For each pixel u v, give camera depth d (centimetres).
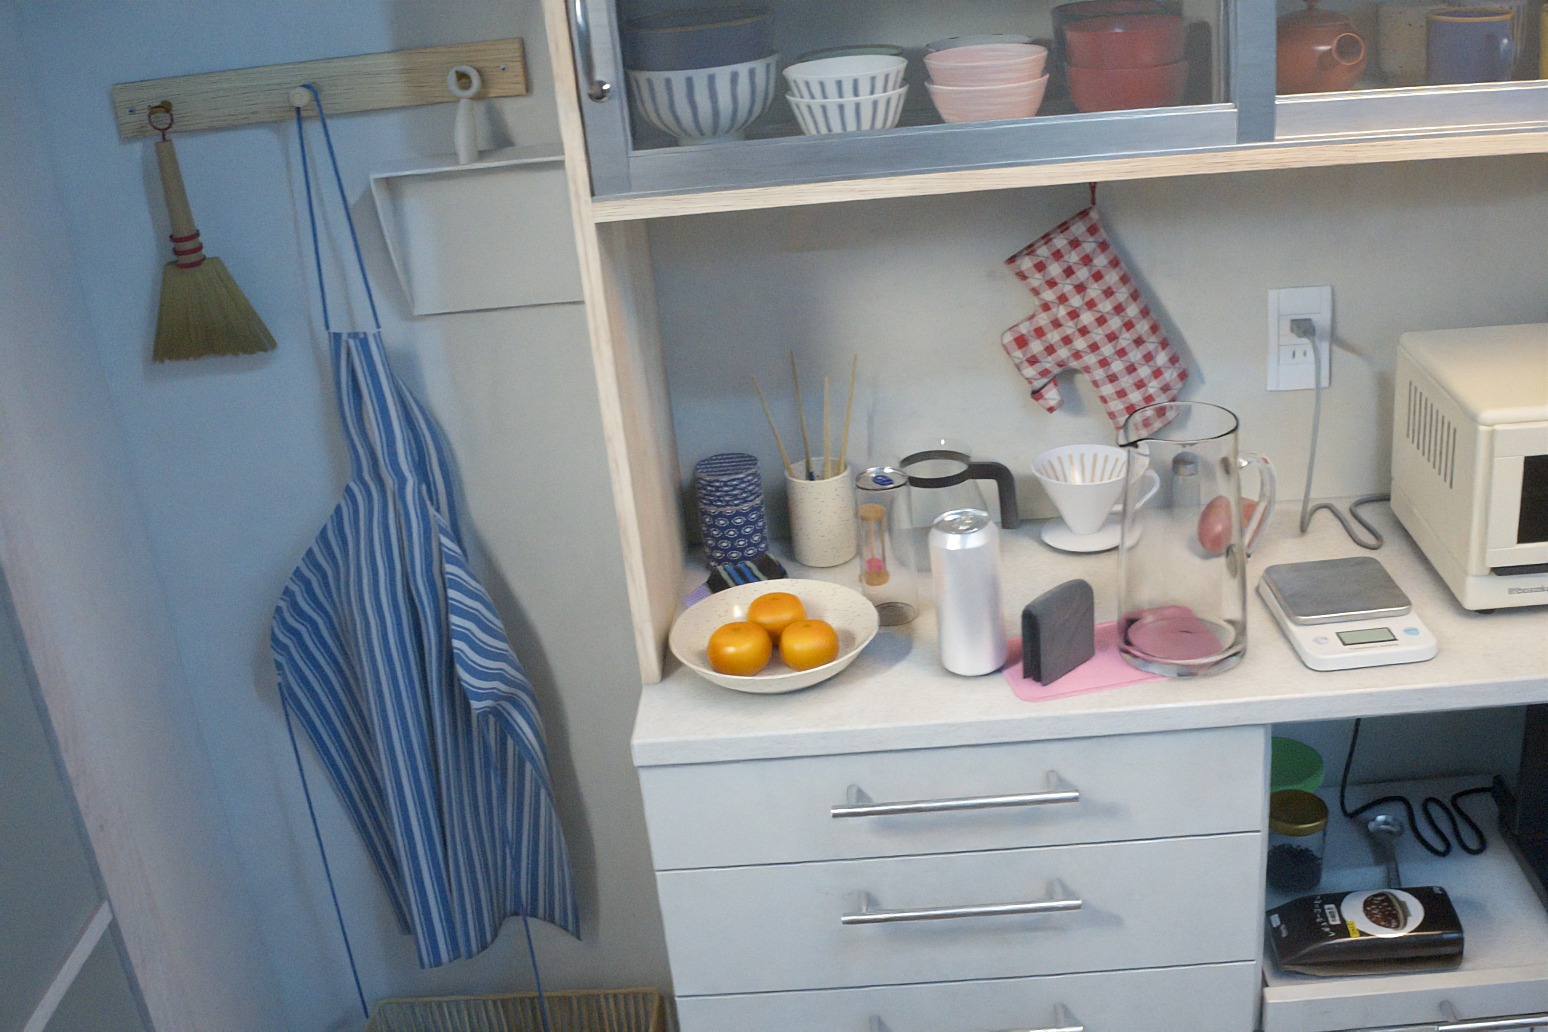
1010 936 163.1
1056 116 141.0
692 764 155.6
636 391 162.0
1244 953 163.5
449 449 191.8
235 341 183.0
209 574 199.2
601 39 138.8
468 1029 223.5
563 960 222.0
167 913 193.8
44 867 161.6
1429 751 203.5
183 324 181.4
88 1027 167.2
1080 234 174.1
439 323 185.5
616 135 142.1
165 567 198.9
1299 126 142.5
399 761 197.8
